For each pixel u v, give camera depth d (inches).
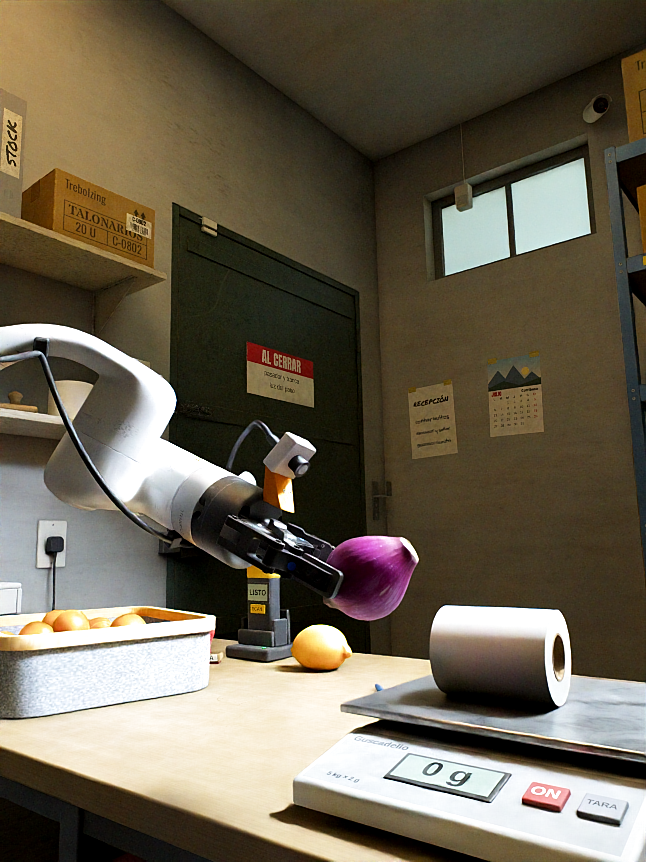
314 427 99.82
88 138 74.34
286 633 49.01
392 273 117.39
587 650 90.12
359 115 109.47
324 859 17.47
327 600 21.04
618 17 90.01
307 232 104.36
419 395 111.08
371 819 18.61
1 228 57.66
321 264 106.28
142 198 79.35
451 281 109.78
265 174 97.93
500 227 109.34
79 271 66.94
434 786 18.69
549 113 102.37
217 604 81.23
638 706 22.35
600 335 93.78
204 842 20.16
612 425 91.40
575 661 90.92
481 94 104.95
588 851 15.22
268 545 21.94
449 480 105.88
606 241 94.75
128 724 31.10
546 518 95.60
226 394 86.62
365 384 112.11
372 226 119.94
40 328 22.65
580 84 99.80
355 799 19.01
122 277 68.64
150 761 25.65
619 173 77.34
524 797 17.35
